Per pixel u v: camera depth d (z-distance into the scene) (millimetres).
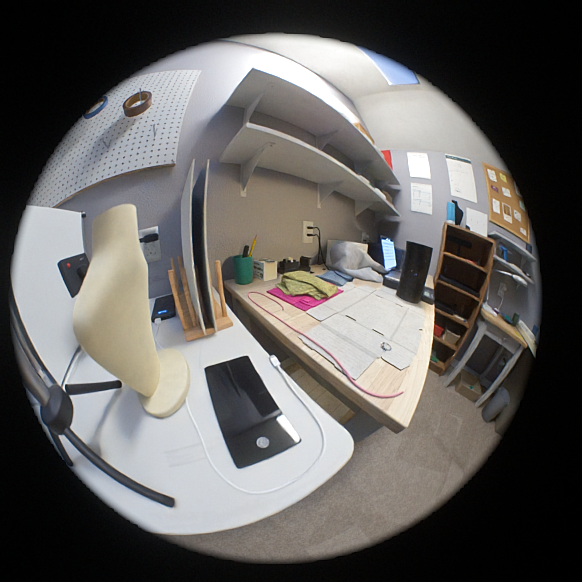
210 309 257
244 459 85
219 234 498
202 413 132
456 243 527
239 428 116
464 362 444
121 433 65
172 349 206
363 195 693
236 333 279
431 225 757
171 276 216
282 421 126
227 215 486
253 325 746
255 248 603
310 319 324
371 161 624
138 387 102
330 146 574
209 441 102
